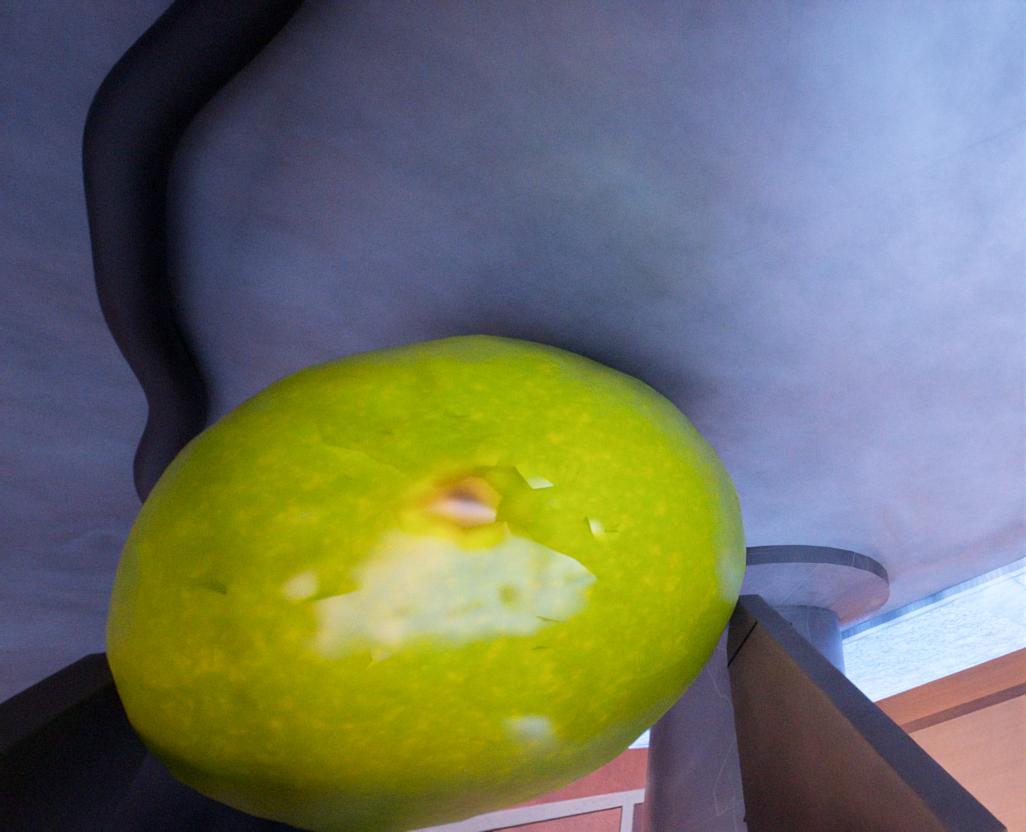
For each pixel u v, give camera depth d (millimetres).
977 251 88
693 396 99
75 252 57
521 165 61
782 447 119
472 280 70
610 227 69
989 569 231
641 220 70
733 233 74
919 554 195
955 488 158
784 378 101
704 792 136
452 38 51
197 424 74
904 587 221
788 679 73
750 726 82
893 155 71
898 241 82
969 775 447
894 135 69
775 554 156
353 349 74
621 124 60
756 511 139
